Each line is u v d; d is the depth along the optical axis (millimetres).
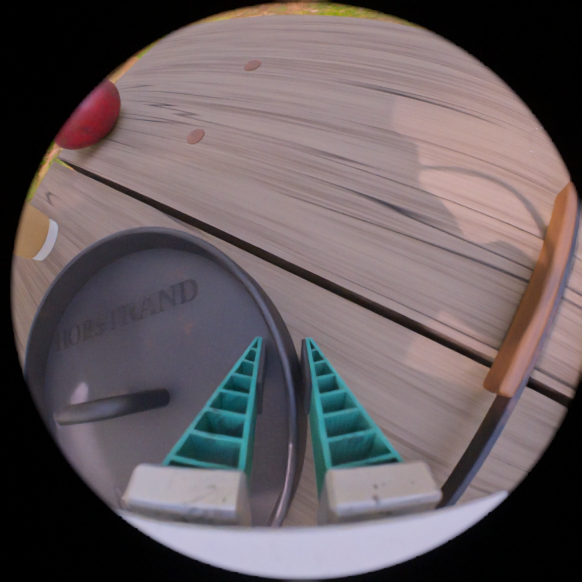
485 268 131
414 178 152
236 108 204
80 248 208
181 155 204
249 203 175
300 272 174
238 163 187
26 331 206
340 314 143
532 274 119
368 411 127
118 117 250
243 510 52
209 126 205
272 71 207
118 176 219
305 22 221
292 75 200
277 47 217
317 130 178
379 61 184
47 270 215
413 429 121
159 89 244
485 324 124
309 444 130
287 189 171
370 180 159
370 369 132
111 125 232
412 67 175
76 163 249
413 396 124
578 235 121
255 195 175
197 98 221
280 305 152
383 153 161
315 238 157
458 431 115
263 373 112
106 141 242
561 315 115
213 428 83
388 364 131
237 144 192
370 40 193
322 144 174
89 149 249
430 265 138
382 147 163
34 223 195
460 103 158
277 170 177
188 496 51
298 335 145
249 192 177
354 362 135
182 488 53
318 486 75
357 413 85
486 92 156
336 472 60
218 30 256
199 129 206
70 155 260
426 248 141
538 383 117
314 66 197
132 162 219
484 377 119
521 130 144
